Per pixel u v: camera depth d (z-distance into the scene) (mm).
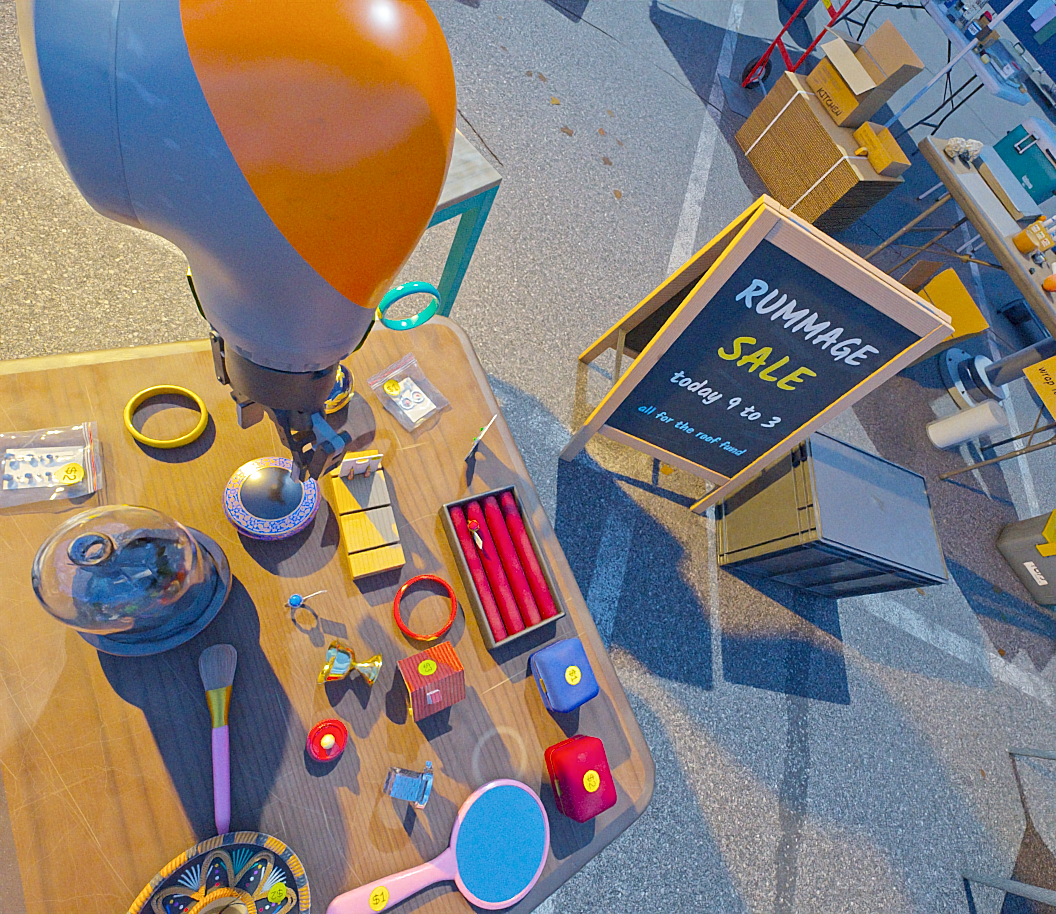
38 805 410
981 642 2250
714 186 2791
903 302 1124
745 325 1213
